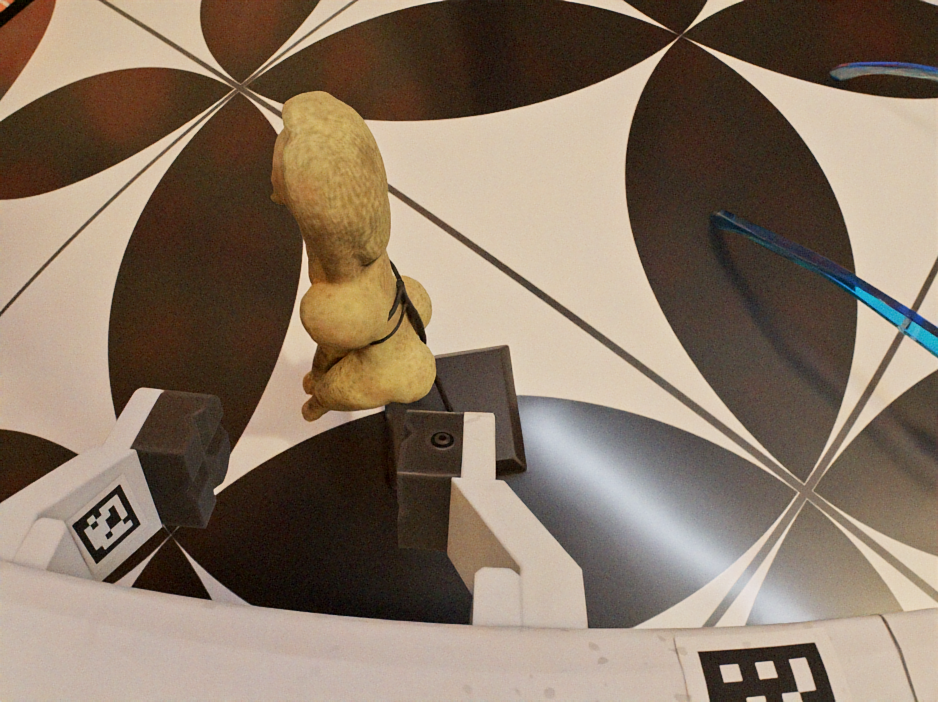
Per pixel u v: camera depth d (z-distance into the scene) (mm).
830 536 199
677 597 198
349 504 223
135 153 307
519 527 90
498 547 89
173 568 219
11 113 344
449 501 102
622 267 248
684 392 225
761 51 289
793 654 65
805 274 238
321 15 333
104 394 252
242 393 244
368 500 223
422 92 298
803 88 277
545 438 225
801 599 192
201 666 61
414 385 162
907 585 188
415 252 261
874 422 212
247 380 246
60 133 326
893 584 189
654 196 260
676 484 213
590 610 200
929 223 241
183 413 105
